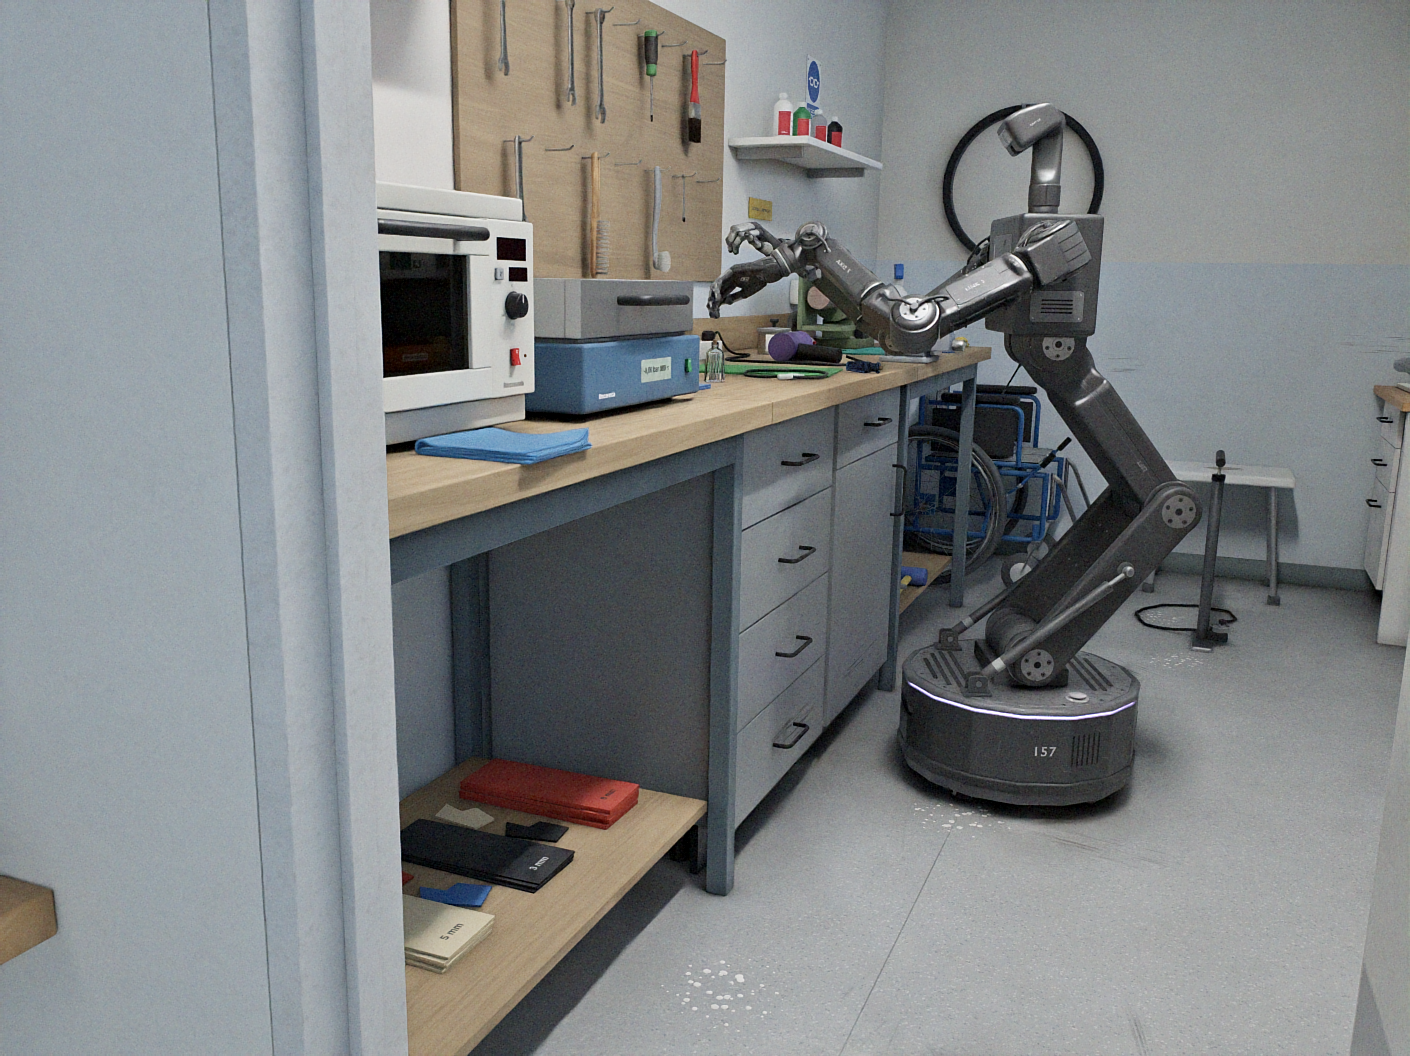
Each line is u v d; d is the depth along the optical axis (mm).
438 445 1361
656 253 2936
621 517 2203
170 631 856
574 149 2595
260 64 750
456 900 1806
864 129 4681
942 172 4860
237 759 853
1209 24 4399
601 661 2275
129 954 936
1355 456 4468
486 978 1613
